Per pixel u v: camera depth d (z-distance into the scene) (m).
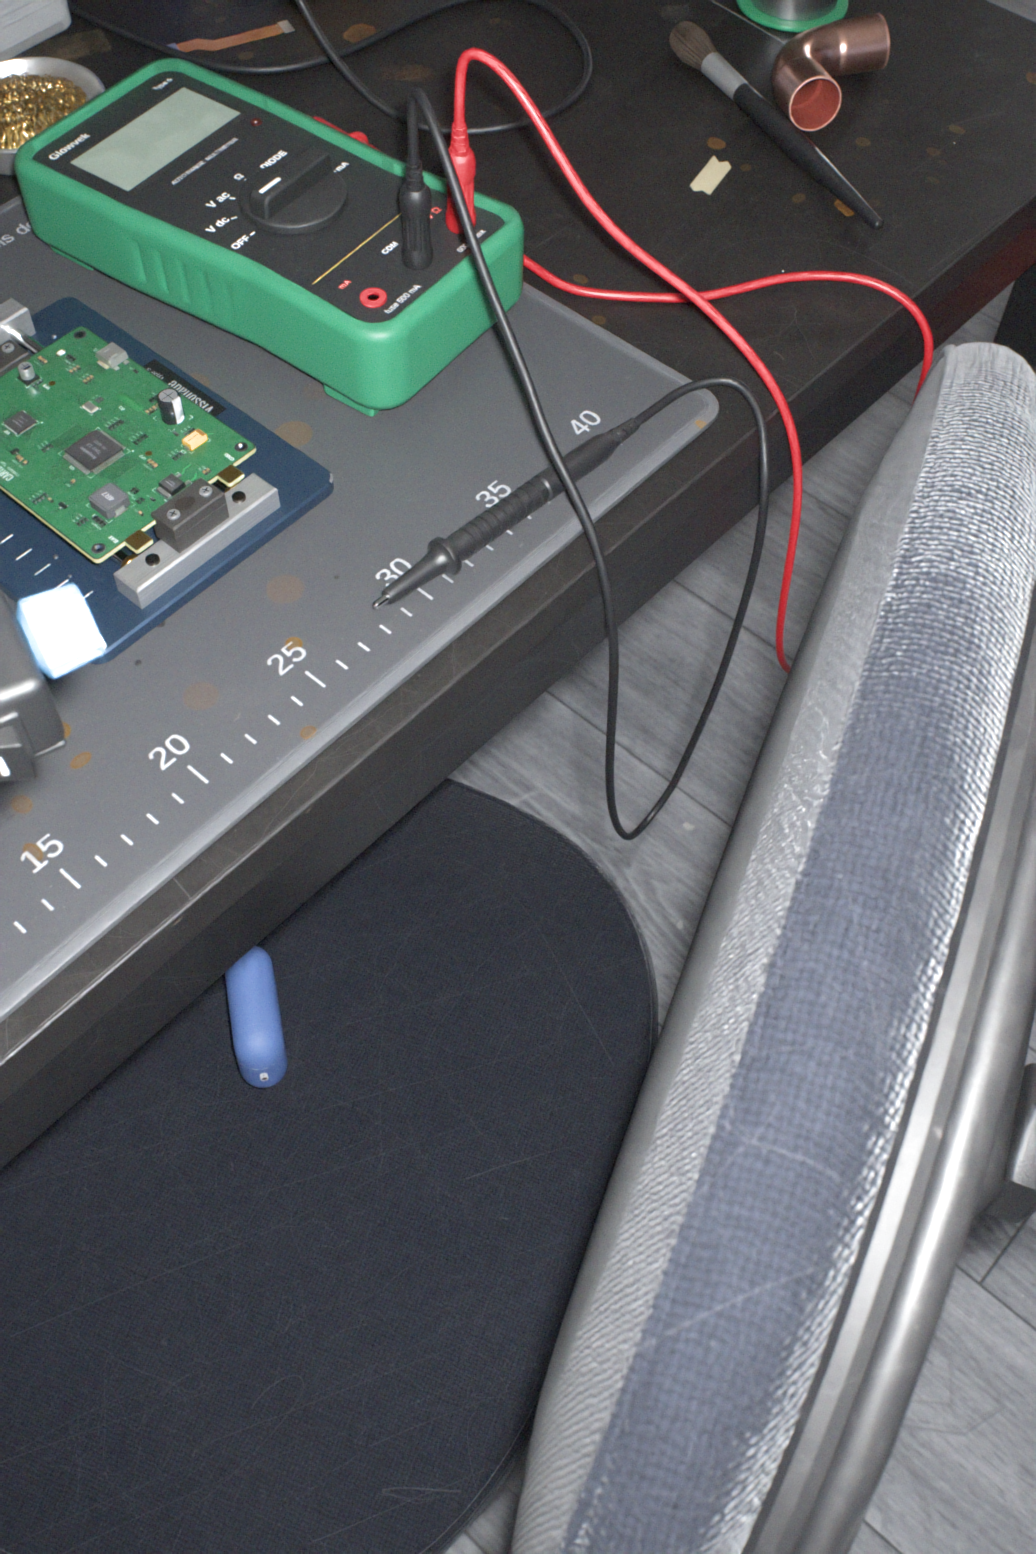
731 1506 0.242
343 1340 0.613
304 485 0.512
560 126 0.653
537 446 0.536
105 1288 0.623
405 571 0.501
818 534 1.520
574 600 0.513
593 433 0.540
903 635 0.286
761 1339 0.236
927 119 0.662
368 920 0.723
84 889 0.431
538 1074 0.681
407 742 0.478
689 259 0.602
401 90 0.667
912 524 0.307
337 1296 0.623
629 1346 0.248
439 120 0.654
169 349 0.562
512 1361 0.615
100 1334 0.613
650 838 1.313
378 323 0.507
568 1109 0.674
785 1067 0.245
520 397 0.550
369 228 0.542
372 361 0.514
